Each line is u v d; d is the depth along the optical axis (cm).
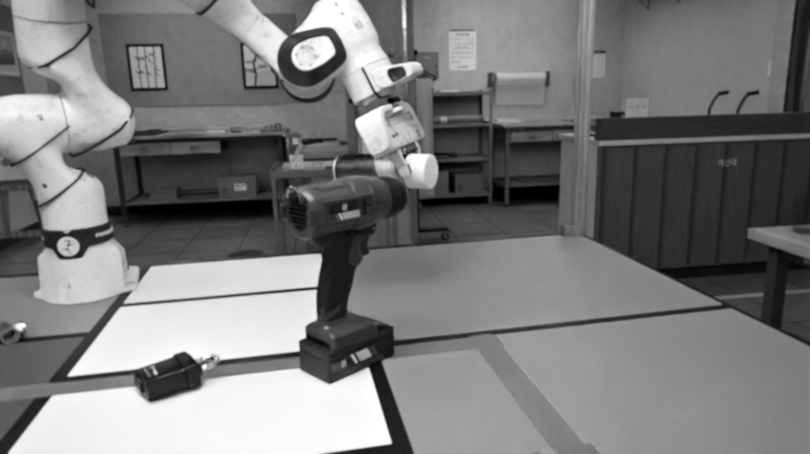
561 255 137.4
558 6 648.4
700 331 93.7
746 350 86.8
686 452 63.1
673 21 573.7
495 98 659.3
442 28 633.7
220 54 603.0
